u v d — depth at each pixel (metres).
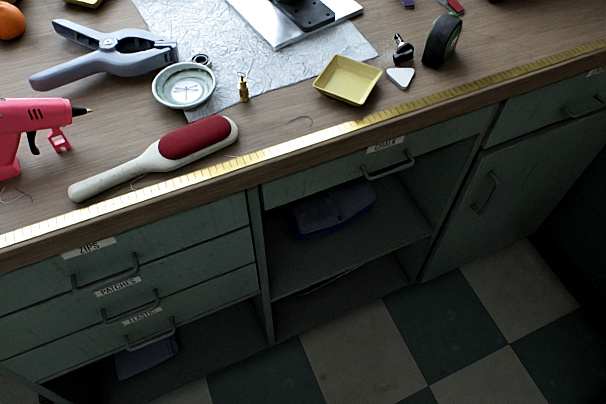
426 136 0.784
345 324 1.432
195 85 0.690
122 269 0.698
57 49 0.743
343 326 1.429
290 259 1.104
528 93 0.822
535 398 1.323
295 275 1.080
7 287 0.617
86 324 0.772
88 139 0.636
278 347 1.387
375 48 0.766
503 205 1.179
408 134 0.755
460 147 0.943
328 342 1.399
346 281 1.399
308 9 0.788
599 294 1.401
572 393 1.333
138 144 0.634
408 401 1.309
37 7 0.806
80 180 0.596
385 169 1.269
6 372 0.794
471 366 1.369
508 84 0.729
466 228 1.191
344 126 0.661
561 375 1.361
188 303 0.871
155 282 0.765
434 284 1.517
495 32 0.800
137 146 0.632
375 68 0.706
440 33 0.700
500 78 0.729
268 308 1.076
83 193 0.567
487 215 1.184
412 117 0.684
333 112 0.679
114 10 0.807
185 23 0.790
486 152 0.924
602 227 1.314
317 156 0.656
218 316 1.326
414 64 0.745
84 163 0.612
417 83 0.719
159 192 0.587
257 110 0.677
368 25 0.802
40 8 0.805
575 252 1.439
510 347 1.405
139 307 0.808
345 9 0.808
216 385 1.320
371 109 0.684
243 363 1.357
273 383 1.328
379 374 1.349
